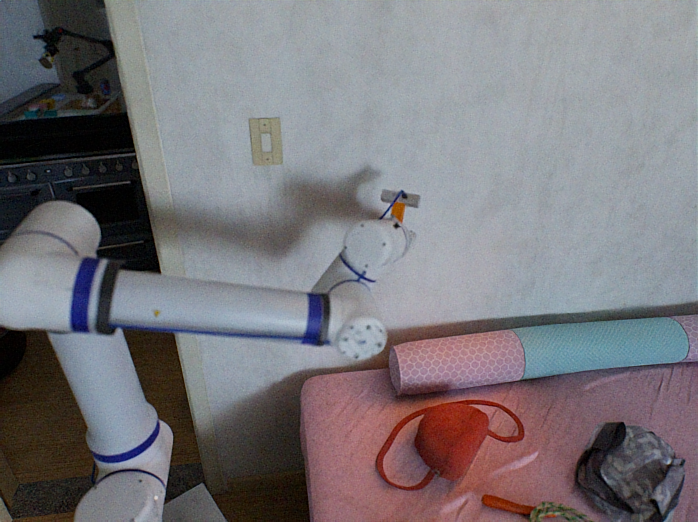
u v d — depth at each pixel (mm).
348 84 1211
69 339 975
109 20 1074
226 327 874
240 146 1246
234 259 1398
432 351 1478
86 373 1020
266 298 895
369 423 1422
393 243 1005
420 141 1308
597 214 1501
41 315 783
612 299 1677
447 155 1338
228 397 1642
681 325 1600
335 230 1399
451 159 1346
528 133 1341
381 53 1187
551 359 1514
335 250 1431
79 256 835
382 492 1232
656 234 1570
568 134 1360
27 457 1993
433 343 1507
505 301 1614
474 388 1543
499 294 1596
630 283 1654
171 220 1302
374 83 1219
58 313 787
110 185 2798
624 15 1226
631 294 1678
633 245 1578
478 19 1182
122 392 1083
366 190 1354
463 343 1504
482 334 1549
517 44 1223
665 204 1519
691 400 1501
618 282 1644
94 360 1013
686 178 1484
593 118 1347
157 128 1186
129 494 1080
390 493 1229
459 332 1650
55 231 877
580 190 1452
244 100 1194
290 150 1270
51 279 782
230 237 1363
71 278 791
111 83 5673
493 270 1546
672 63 1304
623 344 1551
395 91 1236
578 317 1694
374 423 1422
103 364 1028
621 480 1222
